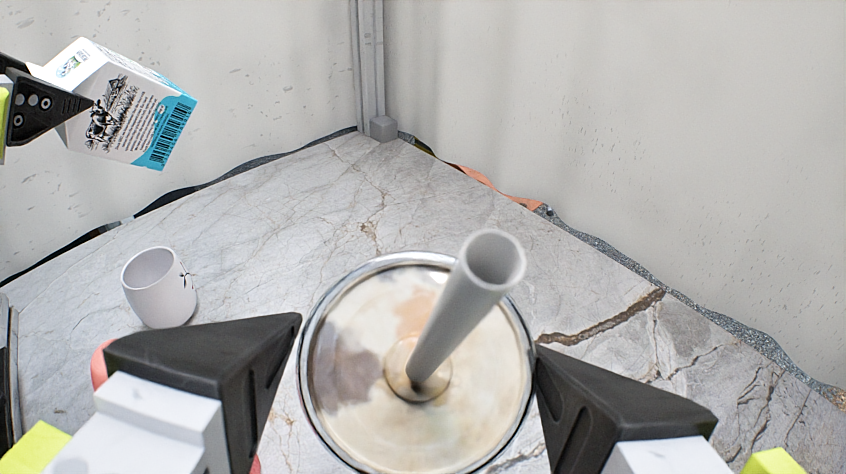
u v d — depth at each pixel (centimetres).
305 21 58.4
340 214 54.2
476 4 49.4
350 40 66.7
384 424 10.2
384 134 70.1
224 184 59.9
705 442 6.4
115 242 47.9
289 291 42.8
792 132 27.3
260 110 62.2
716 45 30.0
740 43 27.8
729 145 32.6
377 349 10.9
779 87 26.7
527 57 46.3
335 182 60.6
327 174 62.4
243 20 52.6
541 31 43.8
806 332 32.2
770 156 29.8
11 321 32.8
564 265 47.2
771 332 37.0
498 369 11.0
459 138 62.7
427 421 10.3
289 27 56.7
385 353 10.9
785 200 30.5
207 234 50.0
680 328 39.1
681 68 34.0
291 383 33.9
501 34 48.5
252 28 53.9
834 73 22.2
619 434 6.5
